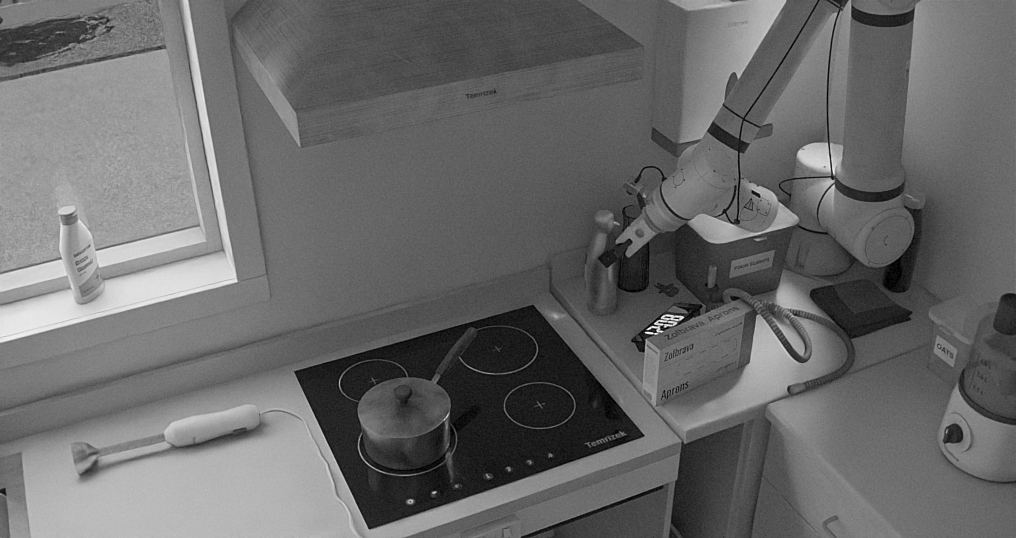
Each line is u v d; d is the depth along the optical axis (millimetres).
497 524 1968
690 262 2463
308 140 1568
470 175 2316
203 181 2177
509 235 2448
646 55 2355
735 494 2358
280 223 2170
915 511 1896
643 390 2179
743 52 2323
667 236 2638
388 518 1931
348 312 2360
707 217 2429
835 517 2048
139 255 2206
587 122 2380
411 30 1657
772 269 2464
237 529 1912
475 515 1949
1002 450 1897
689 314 2314
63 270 2160
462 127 2244
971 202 2305
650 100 2425
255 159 2072
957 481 1958
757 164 2678
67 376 2128
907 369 2251
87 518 1931
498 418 2164
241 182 2065
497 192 2371
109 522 1923
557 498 2027
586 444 2095
